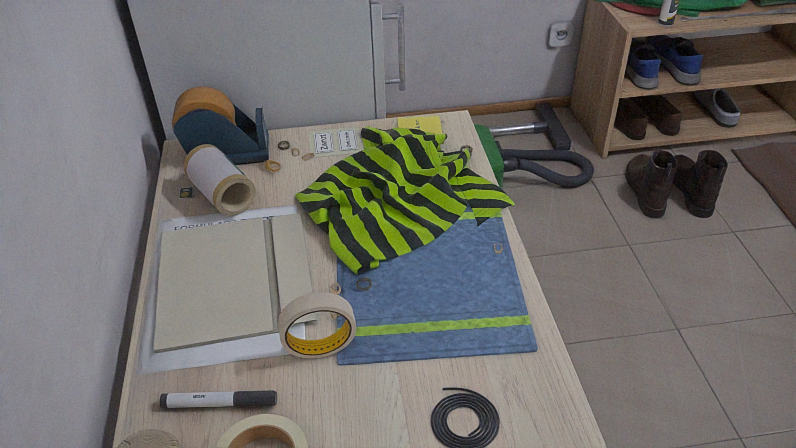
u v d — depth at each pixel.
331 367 0.886
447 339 0.910
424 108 2.652
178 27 1.157
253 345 0.914
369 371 0.880
